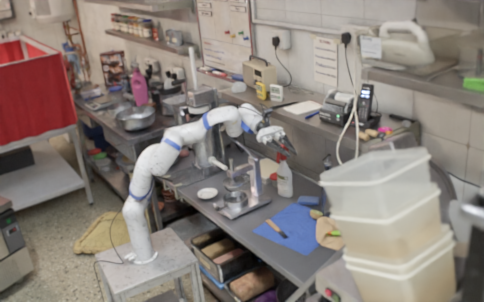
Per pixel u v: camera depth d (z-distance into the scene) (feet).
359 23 6.333
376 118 5.982
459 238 4.265
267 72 7.509
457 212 4.204
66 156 16.610
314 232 6.750
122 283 6.947
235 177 7.450
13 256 9.618
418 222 3.730
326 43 6.945
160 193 11.619
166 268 7.196
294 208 7.400
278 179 7.701
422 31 4.723
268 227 6.980
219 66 9.592
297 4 7.231
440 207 4.865
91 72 17.596
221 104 10.117
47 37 18.701
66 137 17.822
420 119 5.970
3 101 11.082
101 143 14.892
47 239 11.782
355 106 5.570
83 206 13.199
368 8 6.127
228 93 7.827
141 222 7.112
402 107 6.154
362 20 6.275
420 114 5.947
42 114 11.714
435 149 5.910
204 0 9.319
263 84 7.283
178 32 10.168
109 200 13.394
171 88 10.432
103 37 15.271
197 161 8.707
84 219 12.543
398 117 6.120
